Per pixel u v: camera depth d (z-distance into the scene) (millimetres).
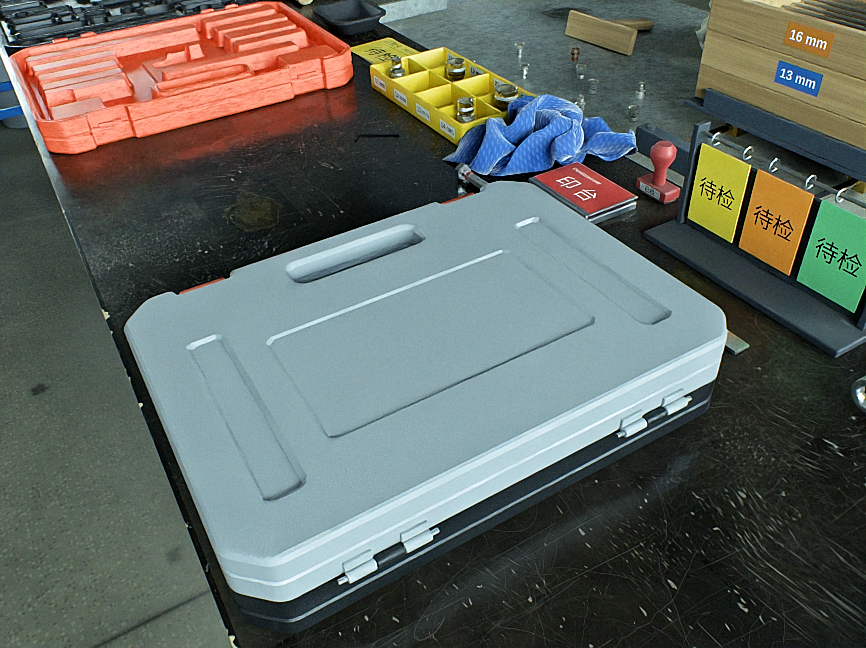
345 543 415
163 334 547
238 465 446
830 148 1004
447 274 591
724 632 430
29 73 1142
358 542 423
